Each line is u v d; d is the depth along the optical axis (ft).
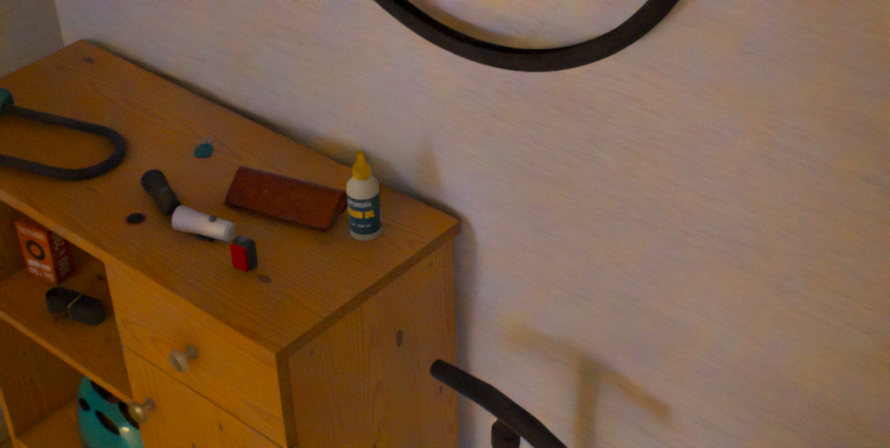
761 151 5.102
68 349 7.383
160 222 6.385
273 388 5.869
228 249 6.210
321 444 6.231
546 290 6.277
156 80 7.396
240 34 6.887
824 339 5.332
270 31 6.714
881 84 4.638
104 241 6.281
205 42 7.120
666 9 4.906
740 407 5.811
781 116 4.968
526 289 6.366
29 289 7.794
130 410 6.682
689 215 5.487
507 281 6.429
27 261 7.827
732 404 5.834
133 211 6.459
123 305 6.434
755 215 5.265
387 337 6.313
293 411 5.982
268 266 6.105
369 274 6.042
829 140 4.882
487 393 6.018
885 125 4.703
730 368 5.741
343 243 6.222
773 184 5.138
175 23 7.217
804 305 5.317
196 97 7.248
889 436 5.348
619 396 6.292
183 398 6.483
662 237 5.641
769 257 5.318
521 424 5.880
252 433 6.191
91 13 7.715
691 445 6.128
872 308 5.109
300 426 6.052
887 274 4.991
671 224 5.574
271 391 5.893
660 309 5.848
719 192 5.328
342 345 6.065
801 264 5.231
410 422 6.752
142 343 6.493
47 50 8.002
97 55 7.625
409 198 6.483
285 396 5.892
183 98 7.243
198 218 6.222
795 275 5.275
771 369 5.590
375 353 6.288
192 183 6.626
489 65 5.595
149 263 6.144
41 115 7.022
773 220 5.219
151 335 6.391
